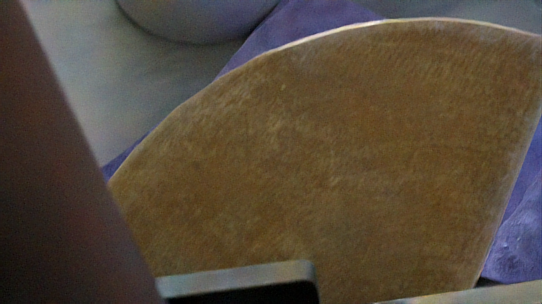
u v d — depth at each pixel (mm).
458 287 191
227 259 197
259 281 153
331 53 204
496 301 137
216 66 428
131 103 422
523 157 197
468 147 197
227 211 199
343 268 194
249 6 417
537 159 392
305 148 200
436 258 193
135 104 422
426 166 197
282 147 201
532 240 357
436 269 192
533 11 431
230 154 202
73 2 449
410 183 196
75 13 446
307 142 200
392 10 436
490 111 198
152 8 420
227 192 200
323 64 204
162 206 201
